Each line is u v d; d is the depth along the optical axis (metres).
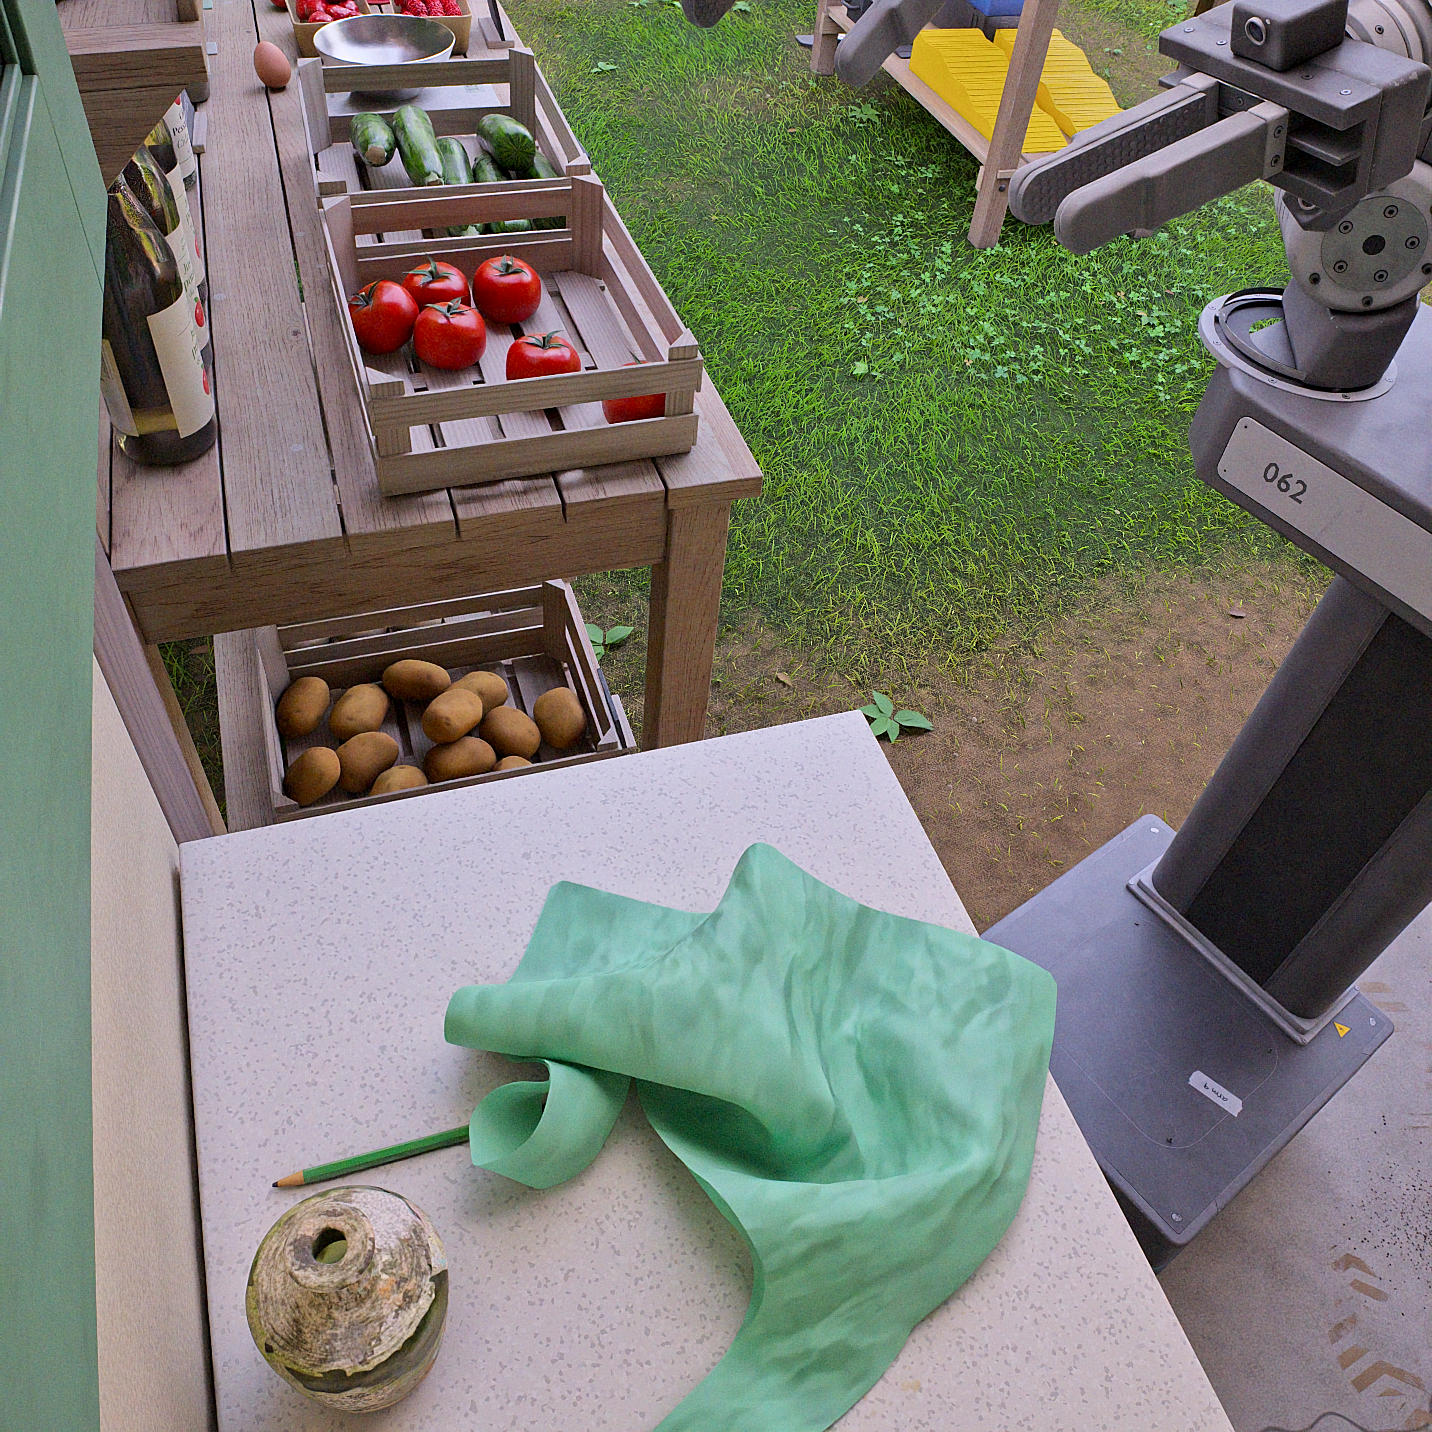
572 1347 0.566
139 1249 0.493
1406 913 1.202
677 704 1.268
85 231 0.385
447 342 1.055
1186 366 2.756
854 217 3.181
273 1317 0.484
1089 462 2.525
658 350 1.079
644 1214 0.611
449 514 0.975
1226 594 2.285
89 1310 0.194
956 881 1.799
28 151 0.316
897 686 2.054
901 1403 0.561
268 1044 0.654
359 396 1.004
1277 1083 1.338
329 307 1.165
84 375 0.344
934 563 2.273
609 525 1.071
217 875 0.722
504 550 1.054
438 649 1.623
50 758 0.239
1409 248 0.753
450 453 0.963
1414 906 1.192
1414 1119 1.583
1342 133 0.478
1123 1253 0.616
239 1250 0.582
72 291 0.347
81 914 0.239
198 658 1.970
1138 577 2.296
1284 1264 1.443
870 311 2.849
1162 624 2.213
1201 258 3.194
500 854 0.749
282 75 1.473
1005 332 2.853
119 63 0.682
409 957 0.697
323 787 1.448
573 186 1.156
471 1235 0.597
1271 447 0.819
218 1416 0.534
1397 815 1.151
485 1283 0.582
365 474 1.000
